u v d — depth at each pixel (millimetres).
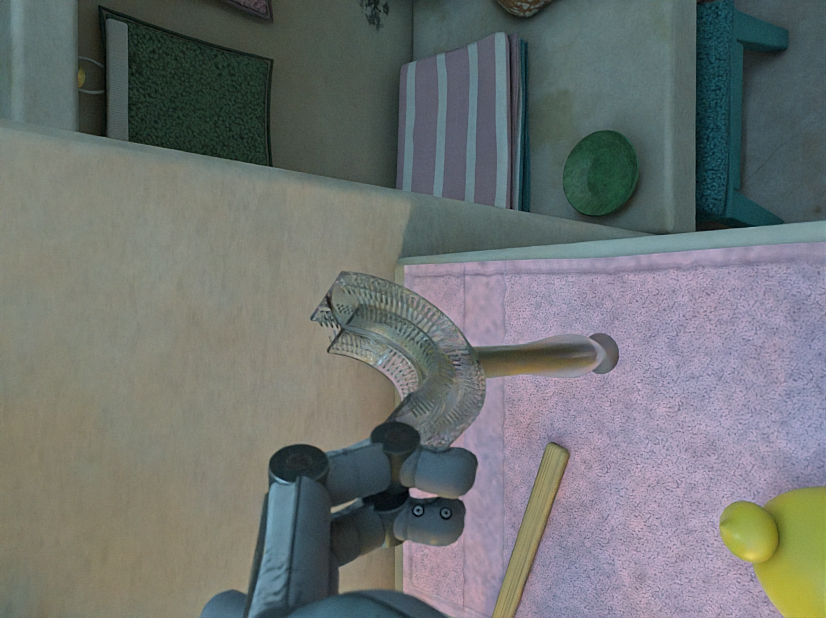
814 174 1070
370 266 454
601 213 798
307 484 174
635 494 341
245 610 149
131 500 344
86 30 730
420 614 128
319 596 149
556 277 374
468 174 915
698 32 964
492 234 544
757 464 300
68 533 323
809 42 1076
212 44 816
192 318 366
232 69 834
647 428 336
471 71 911
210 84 815
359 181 993
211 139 815
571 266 367
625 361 345
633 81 799
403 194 481
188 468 365
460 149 926
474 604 415
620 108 810
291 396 410
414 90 981
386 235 465
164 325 356
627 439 344
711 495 315
